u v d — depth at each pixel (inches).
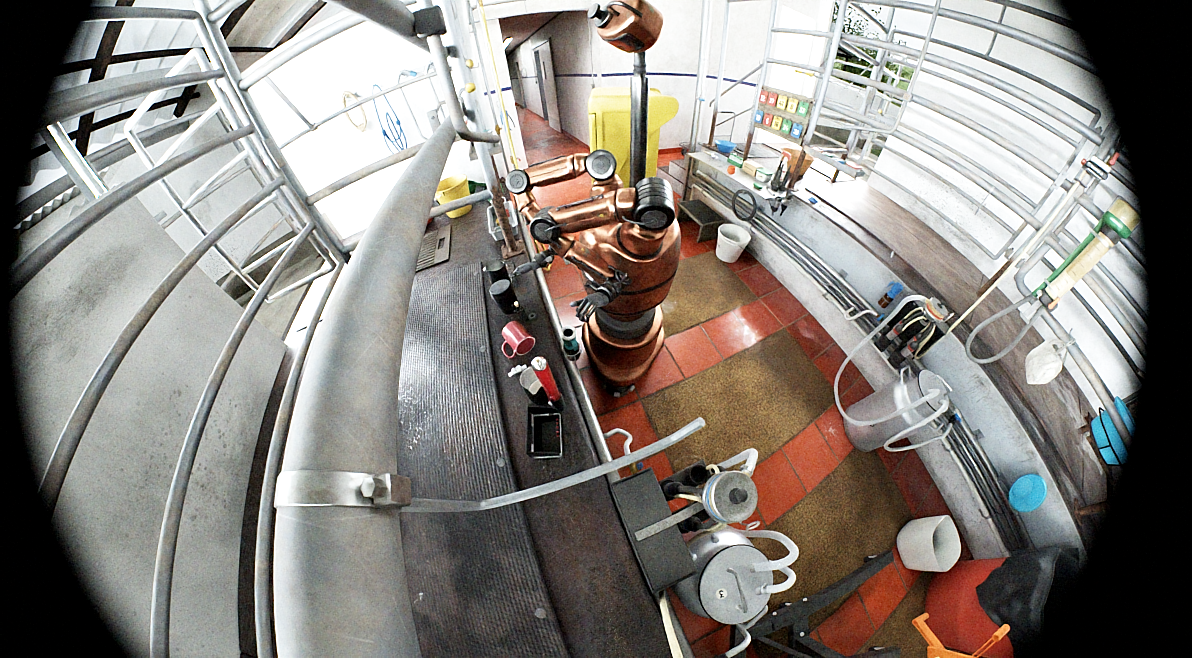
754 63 92.00
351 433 2.72
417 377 33.38
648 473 24.39
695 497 20.81
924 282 34.37
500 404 30.49
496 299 37.90
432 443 27.16
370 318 4.11
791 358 59.05
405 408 30.29
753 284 77.65
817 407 49.17
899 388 31.20
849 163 41.91
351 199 63.36
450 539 20.04
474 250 53.05
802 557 29.65
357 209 66.39
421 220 7.56
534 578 17.67
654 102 61.18
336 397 2.86
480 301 41.93
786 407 51.11
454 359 34.96
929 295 31.88
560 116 209.26
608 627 14.50
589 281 34.37
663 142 155.00
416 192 8.04
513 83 405.59
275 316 48.58
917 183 48.14
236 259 52.83
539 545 20.29
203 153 10.32
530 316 39.67
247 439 23.96
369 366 3.57
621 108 63.73
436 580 17.03
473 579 17.43
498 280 42.06
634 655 12.35
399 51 41.79
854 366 53.29
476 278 45.86
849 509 32.32
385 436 3.22
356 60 38.50
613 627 14.46
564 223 28.08
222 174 18.11
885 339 36.17
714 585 18.60
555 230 28.77
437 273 49.48
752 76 97.58
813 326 64.17
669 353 65.49
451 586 16.77
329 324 3.63
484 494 23.33
